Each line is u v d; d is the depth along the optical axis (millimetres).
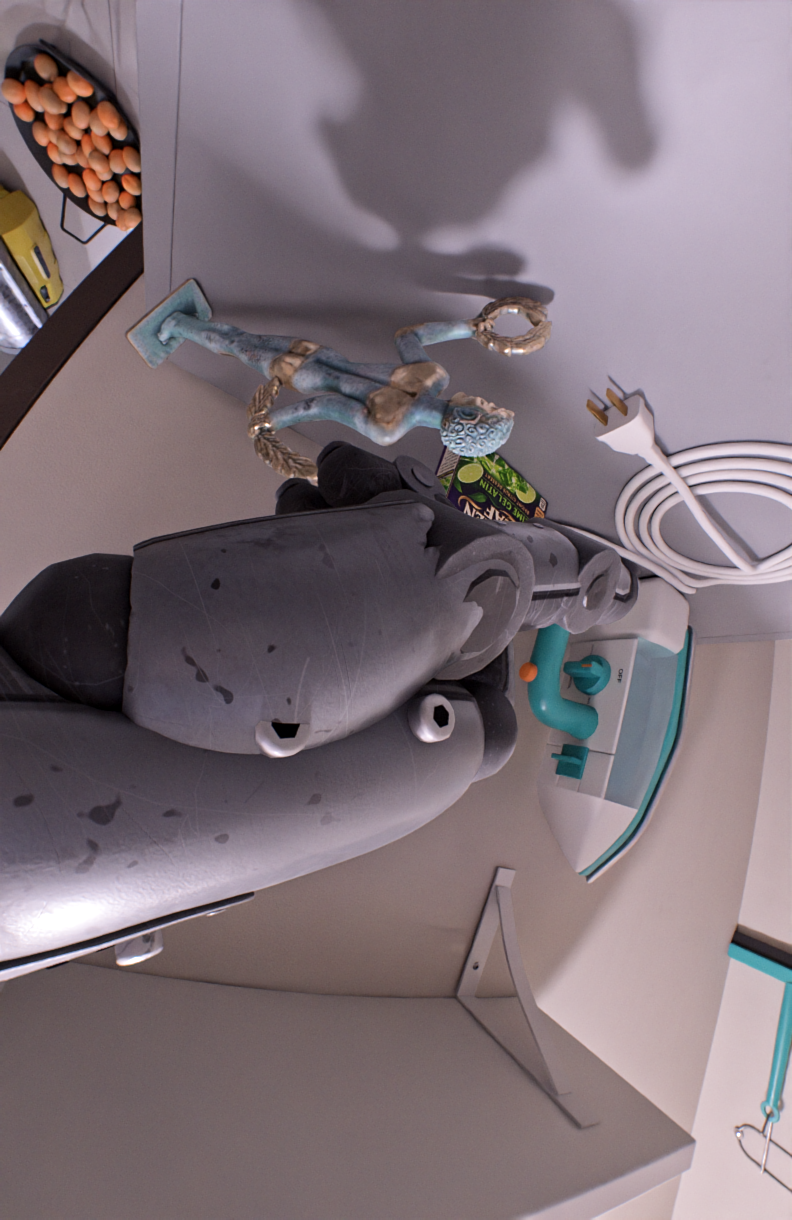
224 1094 191
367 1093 224
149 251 206
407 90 117
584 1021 455
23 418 263
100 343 289
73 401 278
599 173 123
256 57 118
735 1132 513
